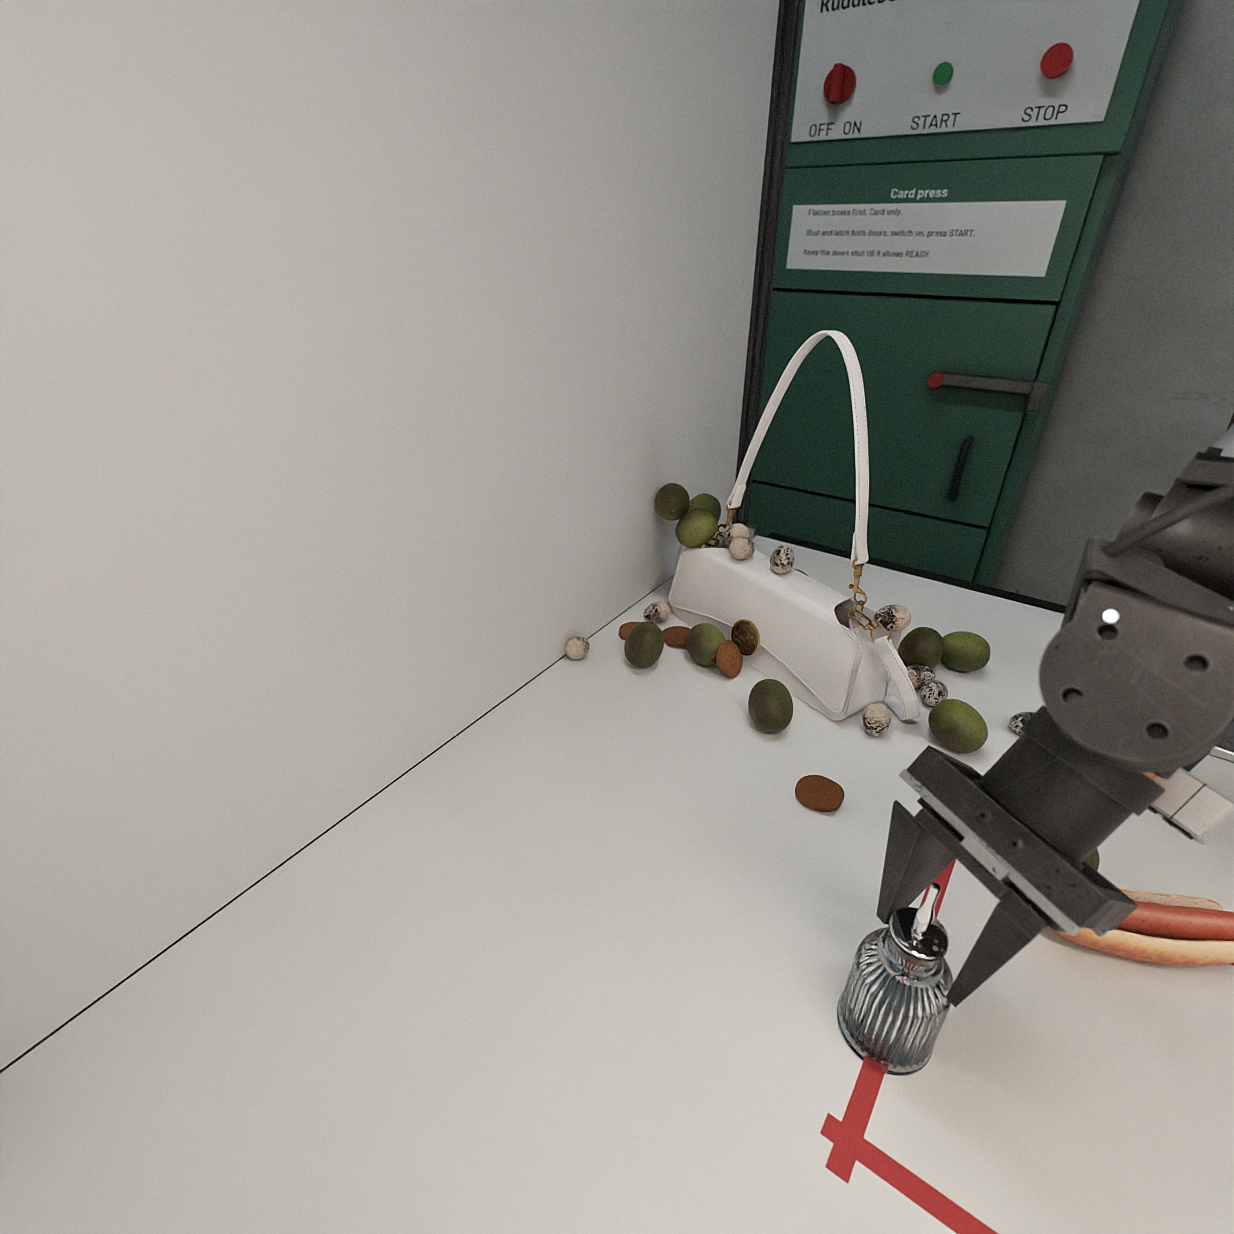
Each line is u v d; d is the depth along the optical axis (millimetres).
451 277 502
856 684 671
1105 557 279
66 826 396
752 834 556
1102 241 1434
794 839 551
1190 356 1560
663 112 642
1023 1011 431
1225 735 638
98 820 410
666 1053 412
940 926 374
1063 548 1880
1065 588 1920
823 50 1265
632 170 631
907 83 1215
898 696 712
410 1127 379
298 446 444
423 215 468
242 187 372
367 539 510
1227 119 1375
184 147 346
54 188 310
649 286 706
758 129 790
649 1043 417
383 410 488
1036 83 1119
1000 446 1382
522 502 643
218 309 381
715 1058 409
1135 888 508
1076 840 313
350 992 446
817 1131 376
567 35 523
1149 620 254
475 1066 406
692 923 487
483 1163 365
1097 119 1096
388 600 544
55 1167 365
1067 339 1401
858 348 1458
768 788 600
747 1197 351
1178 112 1410
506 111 498
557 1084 397
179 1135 377
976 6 1121
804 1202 349
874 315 1412
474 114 477
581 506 724
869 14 1204
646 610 837
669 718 685
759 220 853
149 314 355
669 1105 388
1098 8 1044
